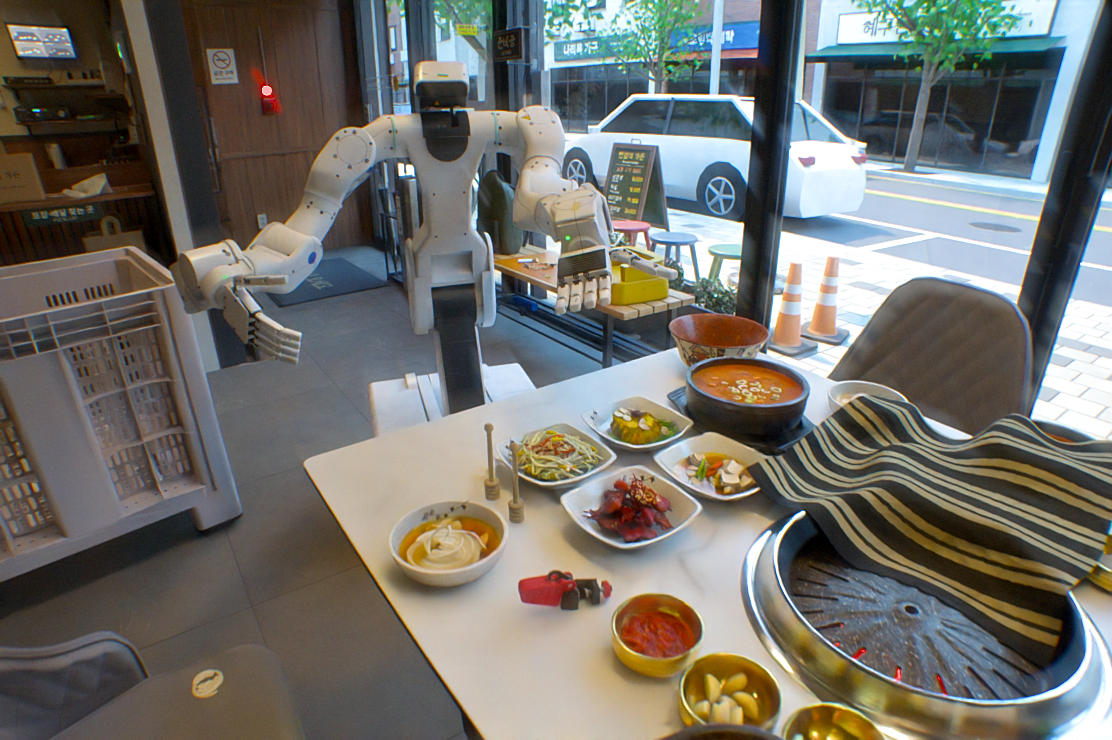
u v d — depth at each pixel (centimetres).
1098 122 141.0
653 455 93.5
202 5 433.7
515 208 130.2
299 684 139.7
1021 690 57.4
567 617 64.2
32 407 143.4
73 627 152.5
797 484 84.4
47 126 407.0
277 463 228.8
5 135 395.8
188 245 281.7
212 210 282.6
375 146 138.1
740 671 55.3
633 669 56.7
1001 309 117.1
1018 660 60.6
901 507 76.3
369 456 93.2
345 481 87.0
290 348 103.9
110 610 158.4
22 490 152.9
